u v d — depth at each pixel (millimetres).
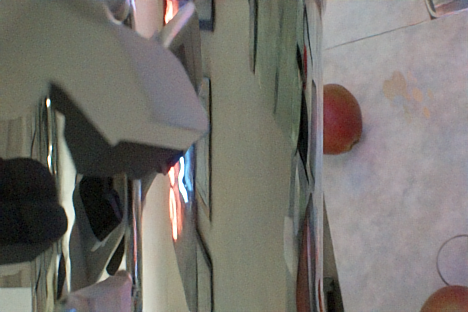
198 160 96
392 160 451
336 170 465
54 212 83
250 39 102
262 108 103
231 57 99
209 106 97
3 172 77
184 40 95
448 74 455
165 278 93
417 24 477
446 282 411
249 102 101
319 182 124
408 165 446
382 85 472
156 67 68
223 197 98
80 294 87
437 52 464
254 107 102
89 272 94
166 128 63
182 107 69
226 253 98
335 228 451
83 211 95
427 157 442
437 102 452
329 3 512
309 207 116
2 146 1845
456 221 421
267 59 104
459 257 413
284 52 108
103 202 94
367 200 449
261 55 103
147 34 94
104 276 94
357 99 476
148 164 71
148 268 93
